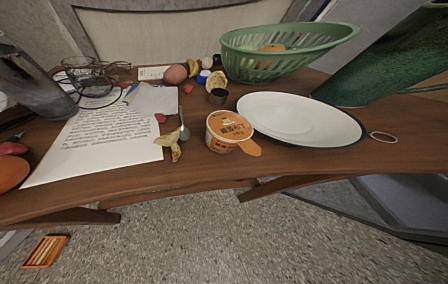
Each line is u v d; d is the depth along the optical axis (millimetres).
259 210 761
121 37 532
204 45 593
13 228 302
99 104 328
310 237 705
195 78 424
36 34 544
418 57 230
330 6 1298
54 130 266
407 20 235
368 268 668
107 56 577
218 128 186
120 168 204
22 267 651
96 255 659
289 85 367
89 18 489
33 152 231
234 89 368
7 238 648
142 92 348
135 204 782
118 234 698
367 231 743
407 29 231
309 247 683
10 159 184
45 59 604
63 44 566
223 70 459
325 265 656
